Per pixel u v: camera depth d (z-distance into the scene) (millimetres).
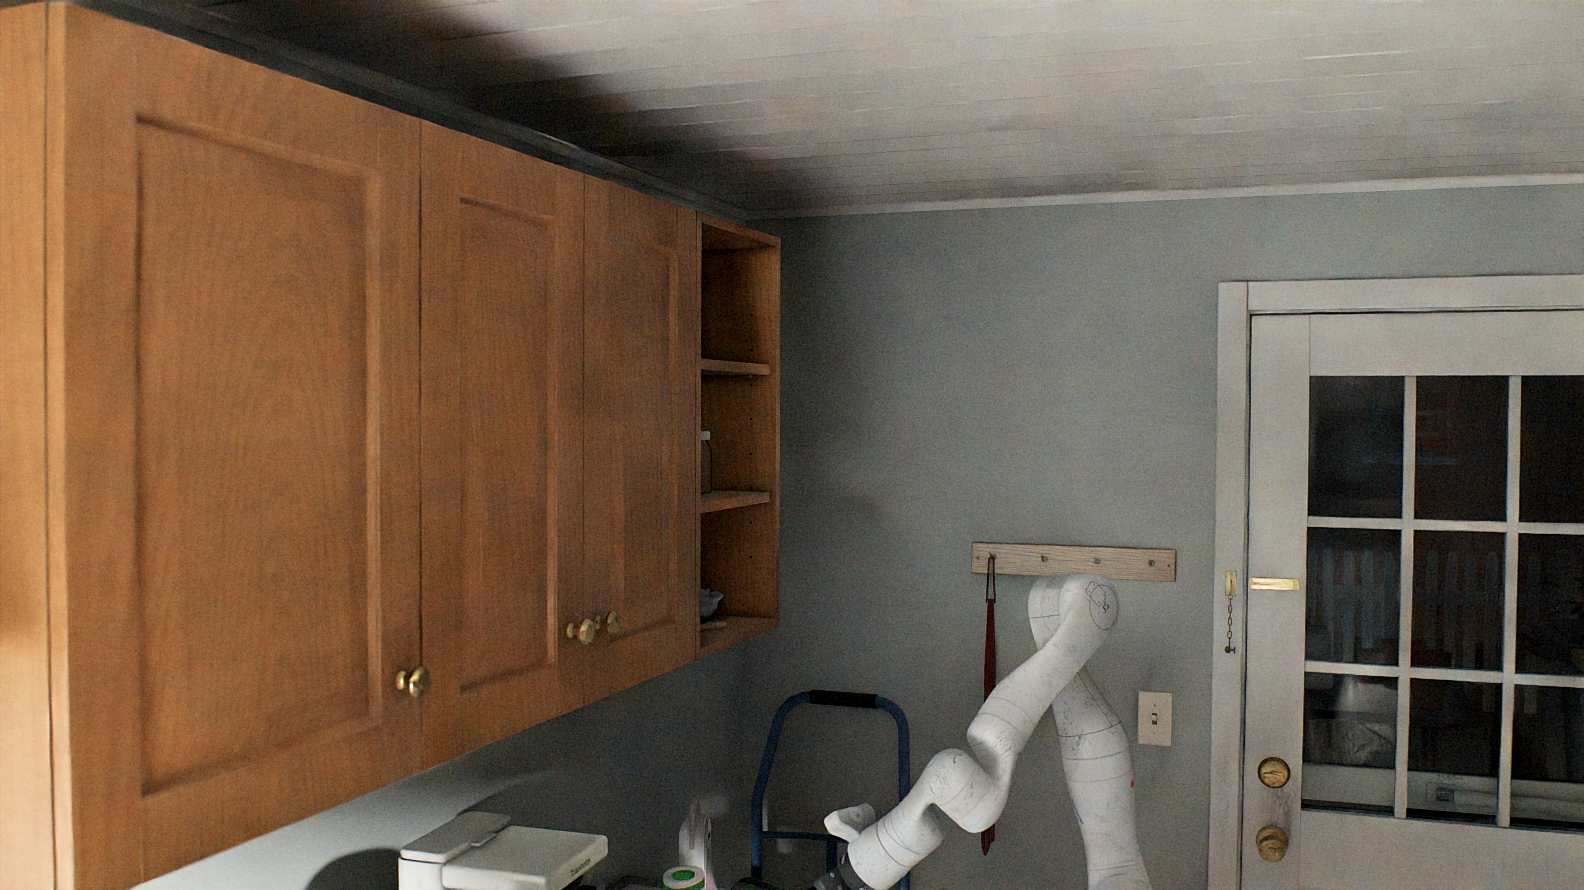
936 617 2994
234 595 1197
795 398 3100
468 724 1545
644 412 1959
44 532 1030
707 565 2510
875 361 3030
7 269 1038
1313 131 2189
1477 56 1711
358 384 1363
